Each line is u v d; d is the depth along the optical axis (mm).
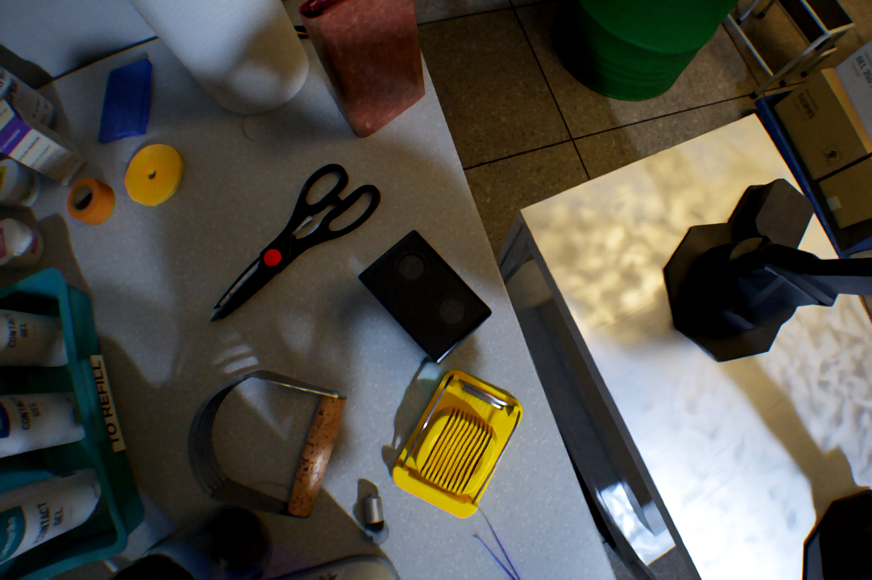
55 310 343
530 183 1460
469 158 1445
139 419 341
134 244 384
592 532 390
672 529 519
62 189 380
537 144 1506
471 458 370
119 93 411
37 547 257
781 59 1875
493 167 1452
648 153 1580
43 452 299
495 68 1565
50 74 410
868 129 1255
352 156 453
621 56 1397
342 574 306
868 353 615
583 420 1131
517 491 390
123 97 411
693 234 603
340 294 412
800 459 547
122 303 366
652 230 602
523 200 1438
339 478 366
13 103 324
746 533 505
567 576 374
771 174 671
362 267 423
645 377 542
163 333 368
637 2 1174
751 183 658
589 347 540
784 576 495
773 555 502
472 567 363
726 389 557
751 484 525
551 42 1646
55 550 265
